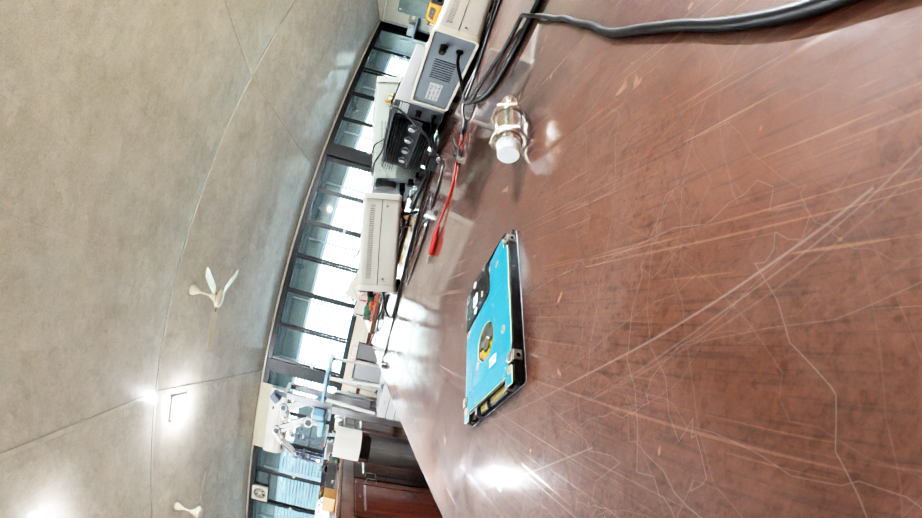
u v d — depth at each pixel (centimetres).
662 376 9.5
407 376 48.7
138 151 209.2
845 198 5.4
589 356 13.1
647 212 12.0
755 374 6.7
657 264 10.9
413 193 137.4
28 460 101.2
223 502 448.5
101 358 199.6
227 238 416.7
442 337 35.3
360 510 207.1
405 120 95.4
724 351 7.7
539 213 21.0
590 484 10.7
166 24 183.1
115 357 220.7
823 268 5.7
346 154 679.0
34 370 120.3
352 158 681.6
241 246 456.4
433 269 49.9
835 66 5.6
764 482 5.5
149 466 276.7
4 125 76.9
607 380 11.7
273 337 601.9
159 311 296.2
